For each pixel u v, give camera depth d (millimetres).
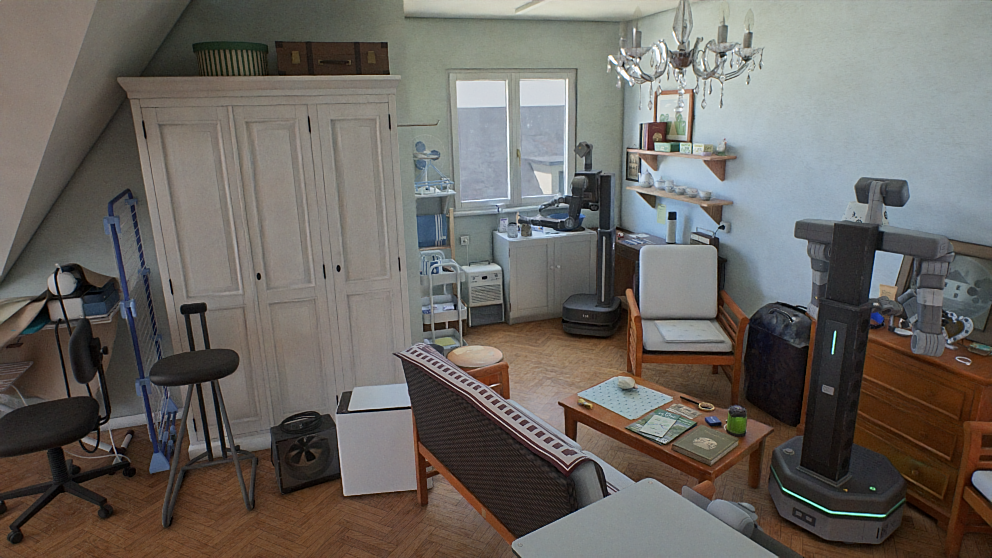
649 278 4036
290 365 3396
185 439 3577
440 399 2395
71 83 2431
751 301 4292
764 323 3659
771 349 3597
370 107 3199
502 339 5006
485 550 2613
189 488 3104
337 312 3406
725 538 1369
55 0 2118
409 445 2961
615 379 3467
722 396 3934
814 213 3688
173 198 3018
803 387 3449
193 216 3059
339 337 3459
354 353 3503
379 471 2979
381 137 3253
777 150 3915
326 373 3471
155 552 2652
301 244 3259
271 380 3381
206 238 3103
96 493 2917
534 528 2012
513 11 4715
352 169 3247
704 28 4459
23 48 2235
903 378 2781
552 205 5303
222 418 3351
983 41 2705
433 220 5237
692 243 4669
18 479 3220
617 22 5420
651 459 3254
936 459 2671
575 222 4736
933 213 2999
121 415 3718
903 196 2378
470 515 2841
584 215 5503
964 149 2829
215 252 3132
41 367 3426
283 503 2964
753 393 3785
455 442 2405
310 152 3159
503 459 2049
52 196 3216
